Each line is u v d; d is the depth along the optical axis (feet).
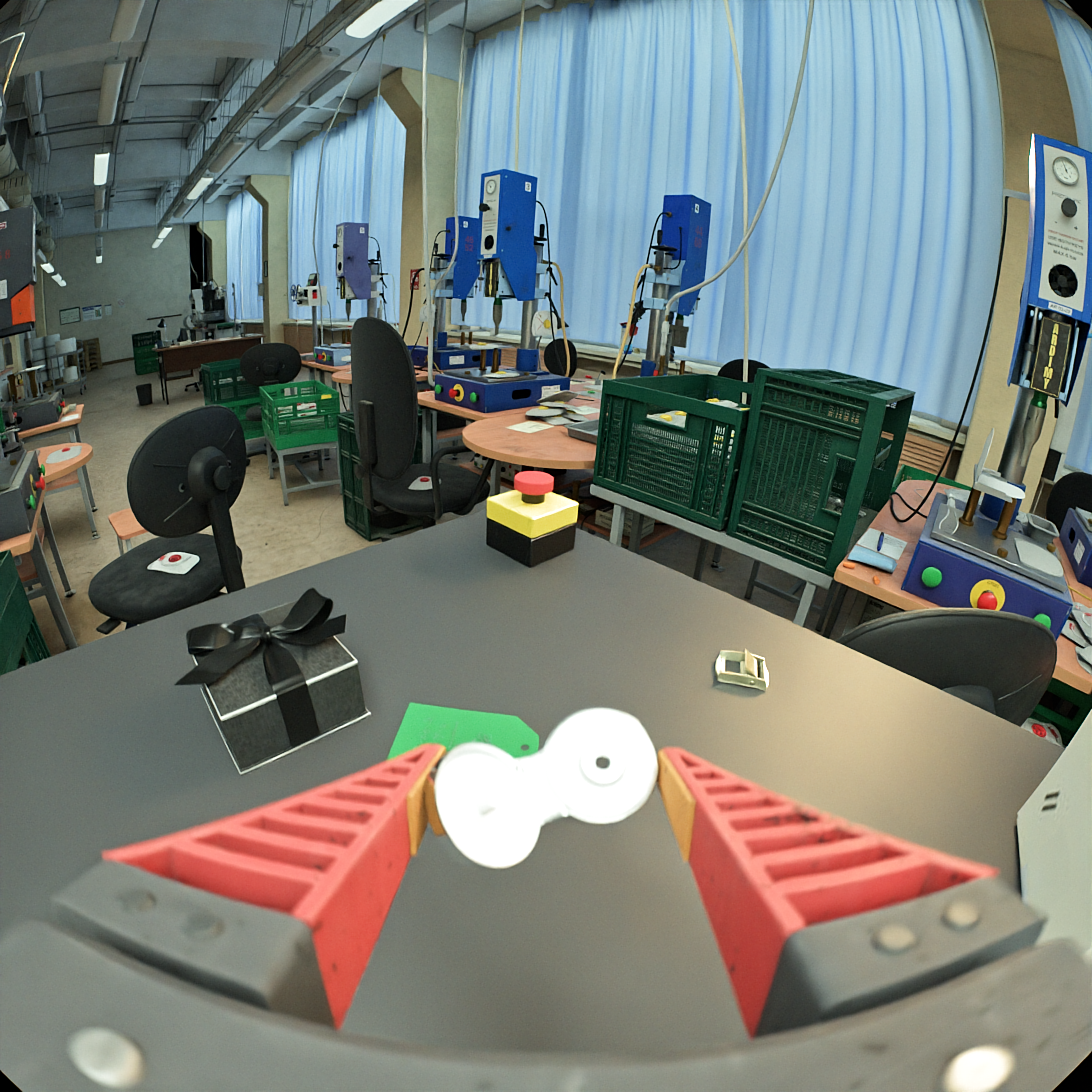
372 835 0.227
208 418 3.618
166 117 17.993
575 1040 0.504
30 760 0.744
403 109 15.374
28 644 2.701
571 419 6.400
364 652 1.255
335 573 1.592
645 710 1.133
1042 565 2.331
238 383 11.666
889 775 0.925
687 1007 0.543
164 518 3.335
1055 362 2.116
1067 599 2.097
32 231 5.335
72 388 25.869
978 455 7.667
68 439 14.137
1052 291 1.953
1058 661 2.134
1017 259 5.998
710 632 1.423
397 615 1.414
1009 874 0.636
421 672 1.208
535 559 1.706
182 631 1.240
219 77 15.395
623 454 4.440
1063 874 0.480
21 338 24.588
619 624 1.442
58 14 4.777
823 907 0.169
